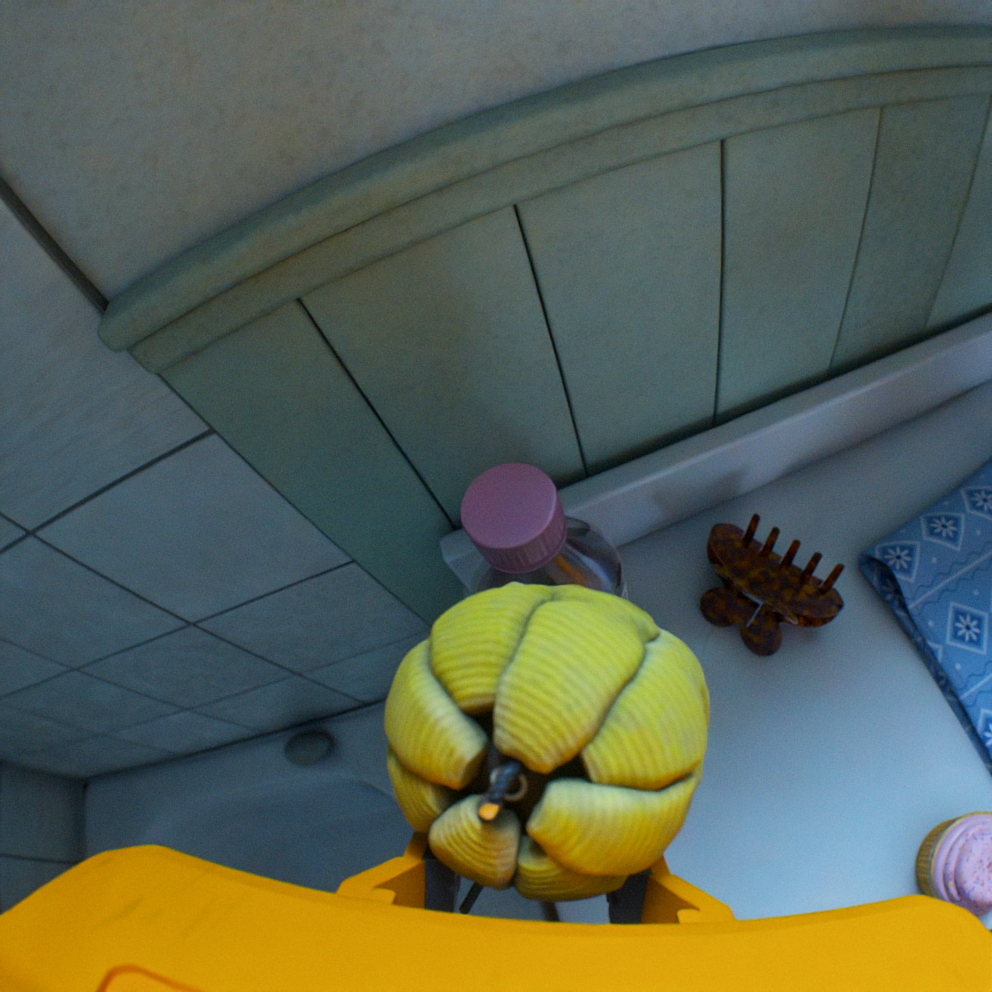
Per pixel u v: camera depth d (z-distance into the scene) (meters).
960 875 0.181
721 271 0.253
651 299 0.255
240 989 0.063
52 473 0.232
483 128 0.163
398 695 0.123
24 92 0.115
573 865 0.098
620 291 0.246
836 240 0.248
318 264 0.190
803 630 0.324
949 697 0.267
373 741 0.602
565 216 0.208
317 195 0.168
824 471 0.378
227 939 0.075
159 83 0.134
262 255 0.172
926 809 0.240
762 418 0.331
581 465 0.350
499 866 0.104
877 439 0.377
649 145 0.183
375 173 0.165
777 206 0.224
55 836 0.568
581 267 0.230
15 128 0.123
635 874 0.121
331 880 0.864
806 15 0.160
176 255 0.185
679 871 0.269
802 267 0.259
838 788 0.266
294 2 0.129
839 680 0.300
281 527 0.321
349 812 0.769
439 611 0.461
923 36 0.150
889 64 0.156
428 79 0.162
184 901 0.082
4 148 0.126
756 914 0.242
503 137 0.163
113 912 0.072
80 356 0.192
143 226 0.171
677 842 0.279
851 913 0.084
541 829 0.100
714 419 0.352
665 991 0.070
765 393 0.341
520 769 0.104
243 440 0.254
